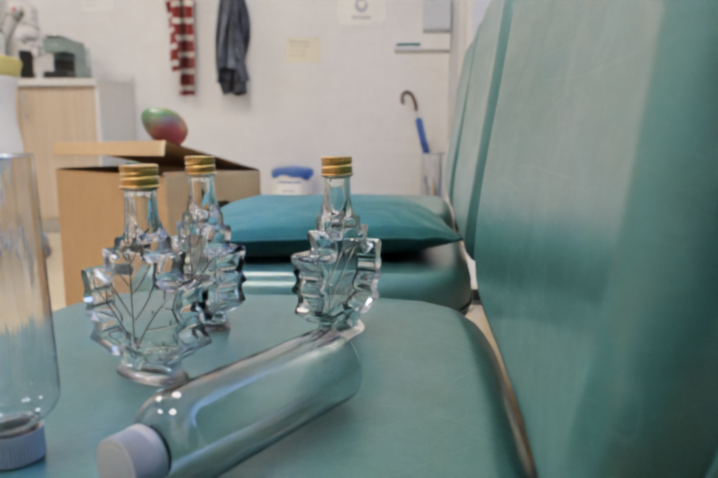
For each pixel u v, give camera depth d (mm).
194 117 4159
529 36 514
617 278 190
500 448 347
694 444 184
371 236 820
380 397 412
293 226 823
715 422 181
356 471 323
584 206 260
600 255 215
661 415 184
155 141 1531
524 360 357
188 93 4135
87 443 357
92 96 3732
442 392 419
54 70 3896
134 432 281
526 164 462
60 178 1805
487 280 542
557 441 236
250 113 4117
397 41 3951
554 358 276
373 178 4103
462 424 374
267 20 4012
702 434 183
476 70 1074
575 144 307
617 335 188
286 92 4072
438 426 372
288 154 4135
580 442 208
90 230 1745
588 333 213
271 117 4107
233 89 4035
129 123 4118
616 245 193
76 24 4140
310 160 4126
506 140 547
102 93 3769
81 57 3938
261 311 615
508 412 406
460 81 1642
